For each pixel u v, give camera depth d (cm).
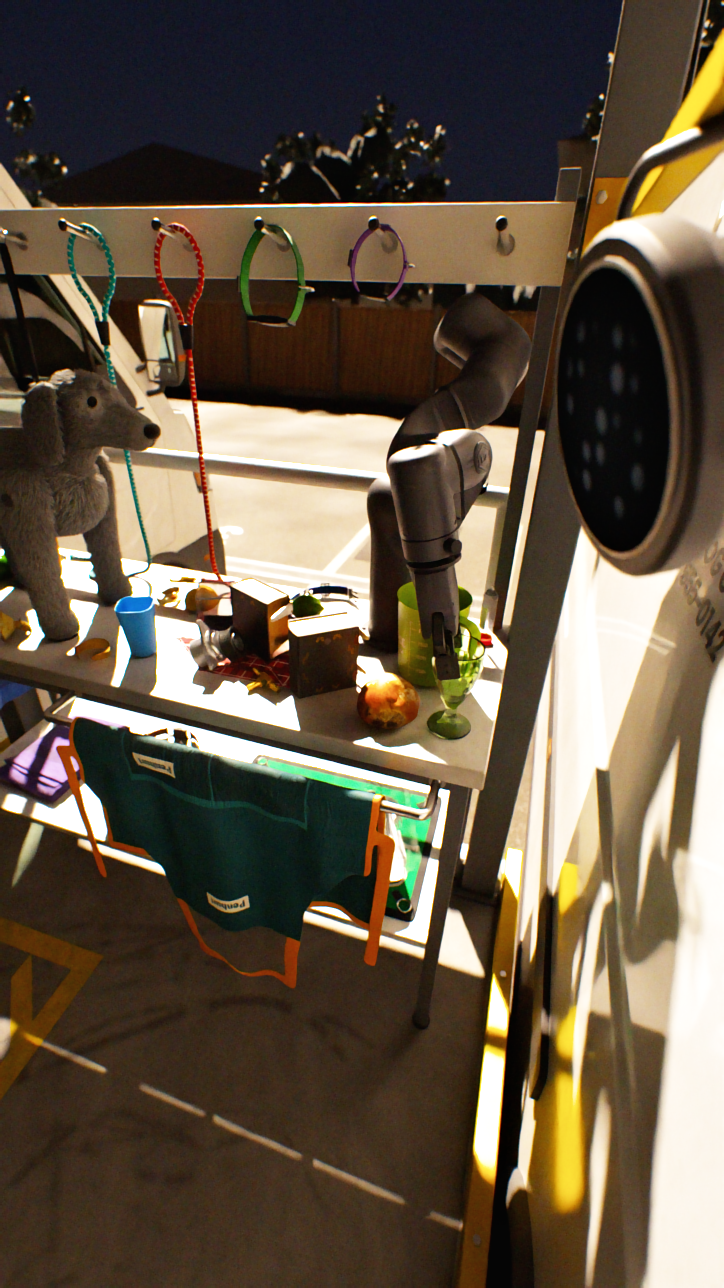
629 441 29.0
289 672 94.5
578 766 124.6
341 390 1289.2
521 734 121.0
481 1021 124.6
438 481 67.0
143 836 101.9
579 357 33.0
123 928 140.7
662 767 69.9
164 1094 111.3
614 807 90.3
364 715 87.1
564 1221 70.6
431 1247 94.1
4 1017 122.4
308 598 113.0
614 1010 67.7
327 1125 107.9
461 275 86.0
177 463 124.7
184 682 96.3
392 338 1203.6
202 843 94.5
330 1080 114.2
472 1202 94.8
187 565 314.0
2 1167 101.1
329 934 141.2
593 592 161.0
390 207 84.5
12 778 139.3
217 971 132.3
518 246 82.1
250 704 91.7
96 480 100.2
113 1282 89.3
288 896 98.9
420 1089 113.3
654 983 58.9
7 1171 100.7
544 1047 99.3
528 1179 95.7
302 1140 105.8
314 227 88.8
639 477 28.7
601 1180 60.2
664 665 77.3
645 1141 53.7
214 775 87.2
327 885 91.7
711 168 147.3
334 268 90.8
